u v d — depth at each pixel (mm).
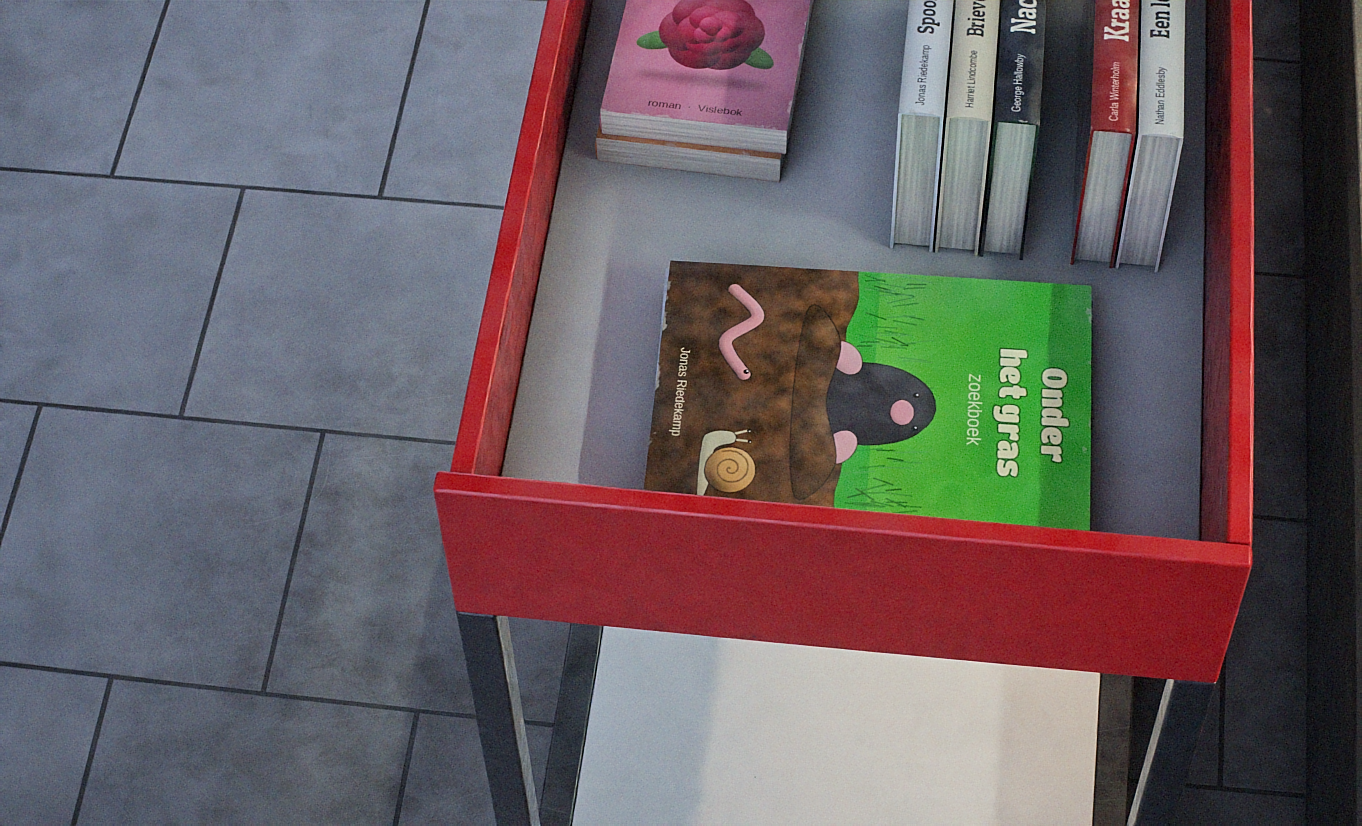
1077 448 1765
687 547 1665
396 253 2824
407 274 2808
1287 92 2920
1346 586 2329
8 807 2469
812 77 1999
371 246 2830
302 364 2746
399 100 2944
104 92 2964
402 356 2749
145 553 2623
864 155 1955
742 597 1707
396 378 2733
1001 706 2330
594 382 1848
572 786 2299
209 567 2612
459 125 2921
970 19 1828
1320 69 2776
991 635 1707
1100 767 2295
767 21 1962
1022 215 1862
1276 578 2573
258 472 2673
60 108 2953
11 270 2826
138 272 2820
